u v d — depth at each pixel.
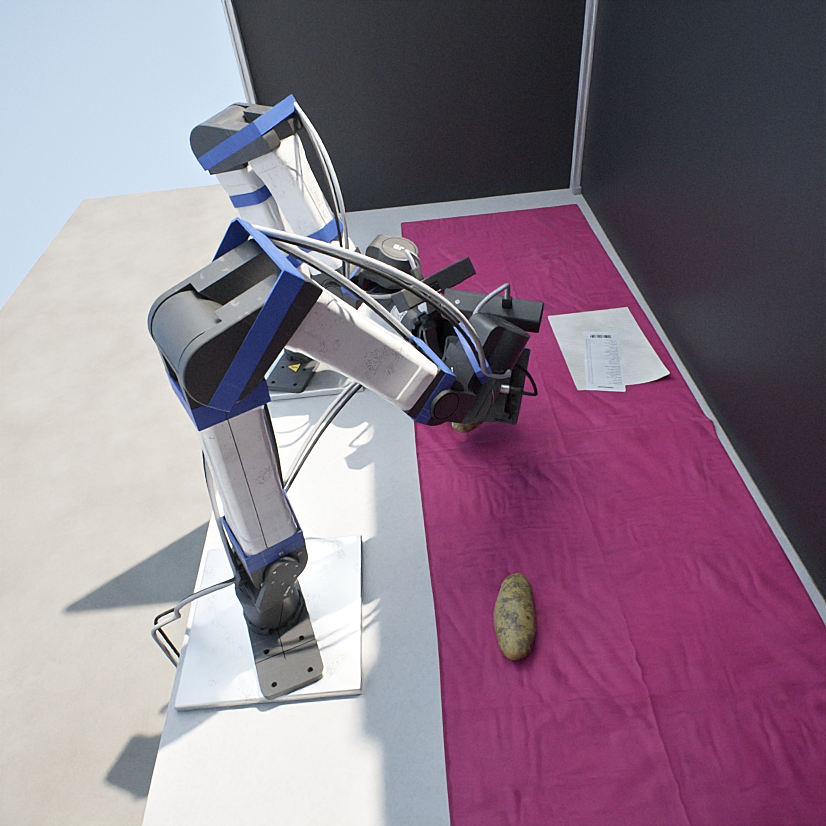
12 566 1.842
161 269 3.090
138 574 1.783
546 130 1.427
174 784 0.623
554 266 1.268
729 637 0.682
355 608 0.733
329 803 0.599
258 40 1.273
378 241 0.882
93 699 1.527
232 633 0.724
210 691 0.676
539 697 0.651
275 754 0.635
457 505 0.846
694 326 0.963
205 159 0.842
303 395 1.034
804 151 0.661
